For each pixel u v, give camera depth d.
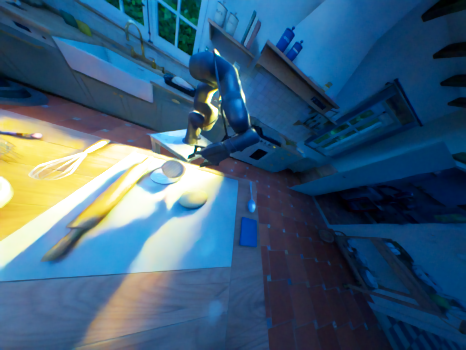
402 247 1.439
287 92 1.550
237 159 2.304
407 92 1.470
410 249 1.433
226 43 1.187
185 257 0.342
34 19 0.831
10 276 0.209
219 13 0.952
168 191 0.450
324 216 2.481
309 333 0.990
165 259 0.319
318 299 1.222
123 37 1.190
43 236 0.252
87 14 1.072
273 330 0.894
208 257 0.369
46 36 0.879
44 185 0.304
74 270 0.243
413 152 1.297
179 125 1.571
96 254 0.270
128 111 1.419
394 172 1.662
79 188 0.335
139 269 0.286
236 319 0.307
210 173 0.626
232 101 0.319
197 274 0.330
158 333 0.241
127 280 0.266
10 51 0.978
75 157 0.379
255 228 0.513
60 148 0.376
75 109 1.355
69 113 1.287
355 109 1.621
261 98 1.640
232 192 0.609
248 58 1.279
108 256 0.276
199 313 0.284
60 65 1.044
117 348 0.211
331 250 1.849
